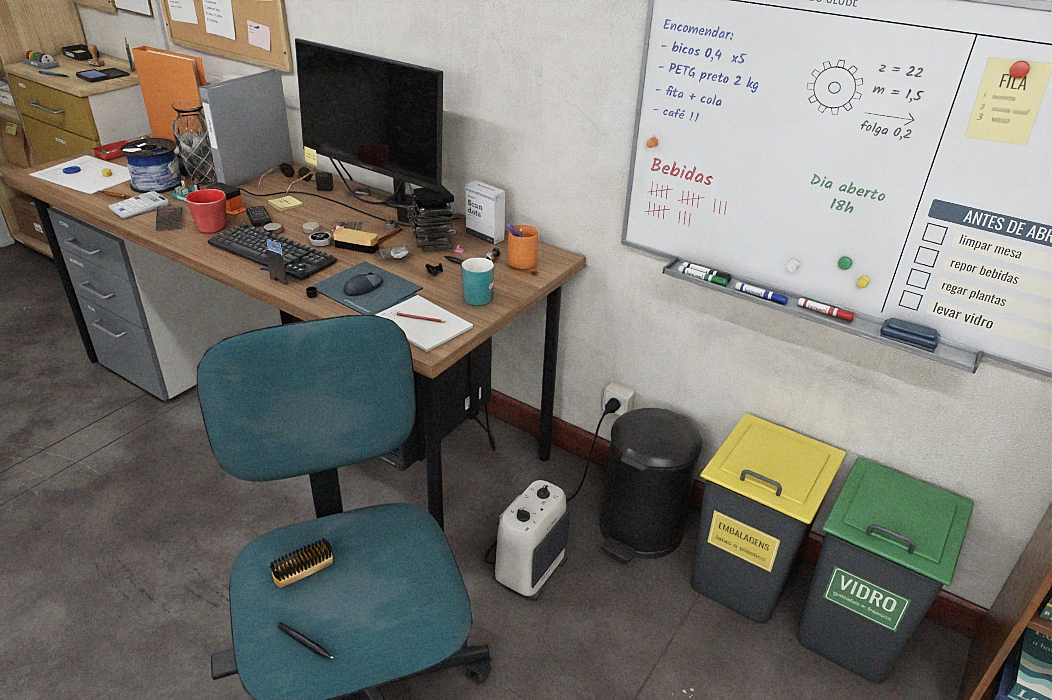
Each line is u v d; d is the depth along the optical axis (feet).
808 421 6.738
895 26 4.980
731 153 5.975
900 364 6.039
